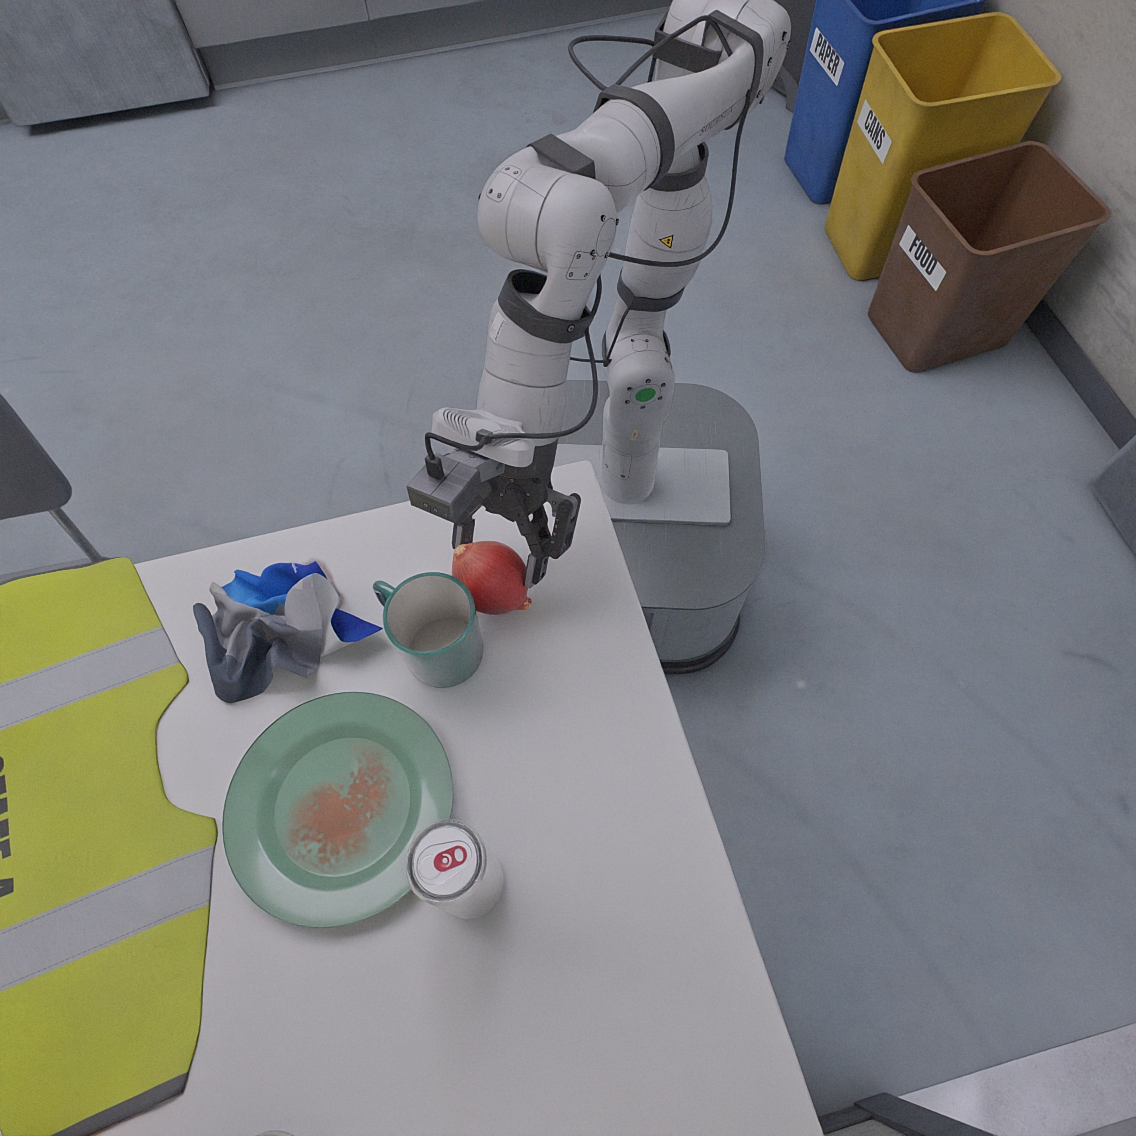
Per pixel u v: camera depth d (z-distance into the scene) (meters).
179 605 0.800
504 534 0.830
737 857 1.363
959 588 1.590
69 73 2.202
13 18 2.069
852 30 1.764
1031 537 1.640
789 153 2.168
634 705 0.740
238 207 2.175
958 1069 1.217
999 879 1.339
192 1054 0.618
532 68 2.440
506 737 0.729
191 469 1.771
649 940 0.648
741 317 1.945
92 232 2.139
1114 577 1.594
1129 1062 1.216
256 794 0.695
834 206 1.996
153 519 1.712
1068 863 1.348
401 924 0.658
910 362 1.828
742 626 1.563
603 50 2.475
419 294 2.008
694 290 1.991
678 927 0.652
